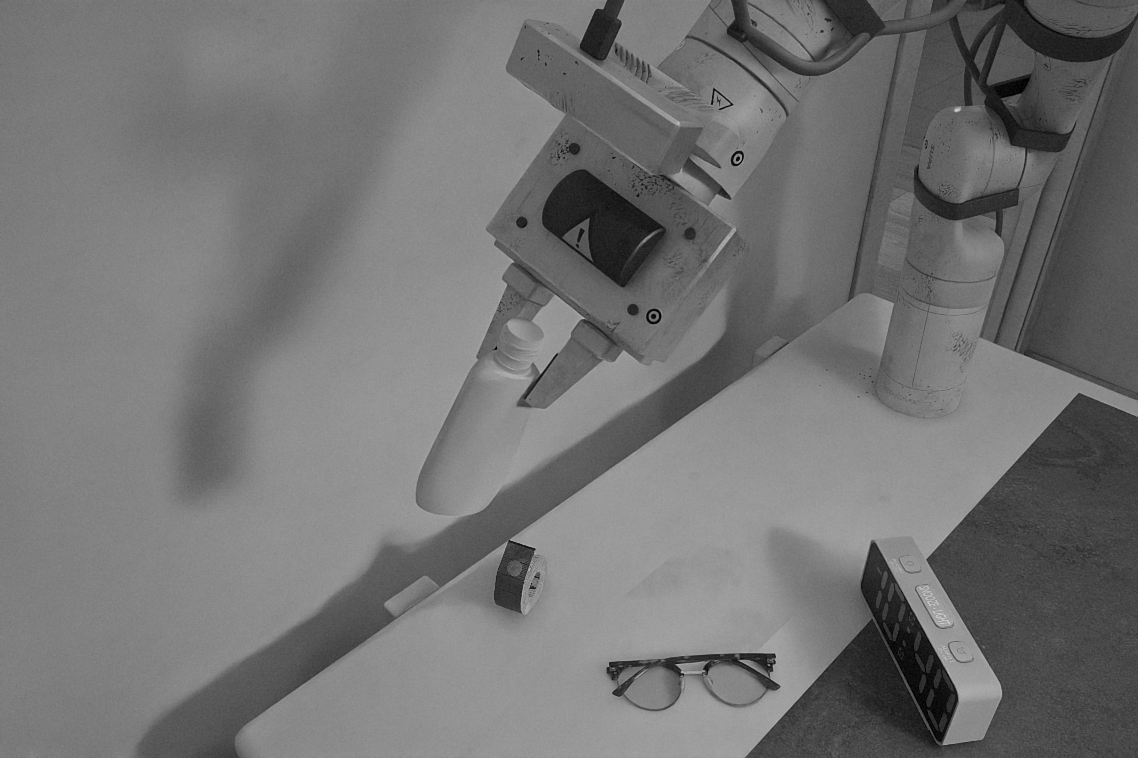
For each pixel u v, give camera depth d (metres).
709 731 0.713
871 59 1.209
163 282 0.633
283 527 0.809
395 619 0.807
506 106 0.789
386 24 0.673
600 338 0.499
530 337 0.500
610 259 0.475
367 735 0.713
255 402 0.731
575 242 0.486
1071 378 1.077
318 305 0.735
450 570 1.015
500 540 1.060
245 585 0.806
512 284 0.520
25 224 0.554
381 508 0.891
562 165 0.504
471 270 0.842
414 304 0.809
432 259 0.802
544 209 0.491
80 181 0.567
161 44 0.567
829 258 1.370
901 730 0.711
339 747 0.705
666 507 0.911
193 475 0.718
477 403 0.514
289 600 0.853
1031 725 0.714
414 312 0.813
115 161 0.576
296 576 0.846
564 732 0.713
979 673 0.670
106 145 0.569
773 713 0.725
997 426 1.007
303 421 0.775
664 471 0.953
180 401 0.682
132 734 0.784
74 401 0.623
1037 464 0.956
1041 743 0.701
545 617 0.803
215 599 0.787
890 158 1.350
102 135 0.564
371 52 0.674
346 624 0.926
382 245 0.756
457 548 1.007
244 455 0.745
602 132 0.395
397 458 0.877
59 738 0.732
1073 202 2.159
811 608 0.808
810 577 0.837
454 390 0.895
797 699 0.735
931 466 0.956
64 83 0.537
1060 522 0.888
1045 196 2.160
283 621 0.859
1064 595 0.816
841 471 0.951
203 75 0.593
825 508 0.908
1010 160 0.843
